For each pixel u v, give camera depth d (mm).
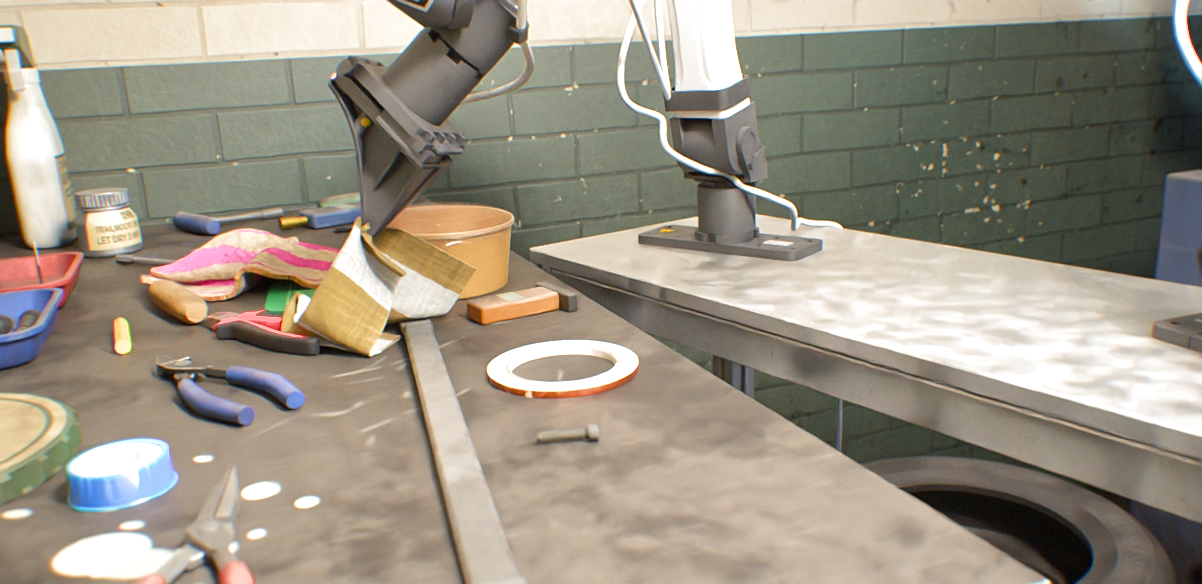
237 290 916
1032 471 1782
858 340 716
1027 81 1963
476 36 694
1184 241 1632
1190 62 609
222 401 614
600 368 684
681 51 947
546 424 588
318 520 481
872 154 1857
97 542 468
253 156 1430
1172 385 598
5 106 1296
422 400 614
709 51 933
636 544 444
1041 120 2001
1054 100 2002
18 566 450
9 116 1206
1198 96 2162
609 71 1614
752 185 1014
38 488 532
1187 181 1611
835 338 734
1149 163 2150
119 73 1339
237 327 785
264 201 1450
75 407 655
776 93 1746
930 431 2079
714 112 955
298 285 958
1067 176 2064
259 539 465
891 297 820
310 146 1457
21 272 1017
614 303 971
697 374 663
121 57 1335
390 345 756
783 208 1807
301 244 1009
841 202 1854
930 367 667
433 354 697
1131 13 2030
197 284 962
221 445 579
